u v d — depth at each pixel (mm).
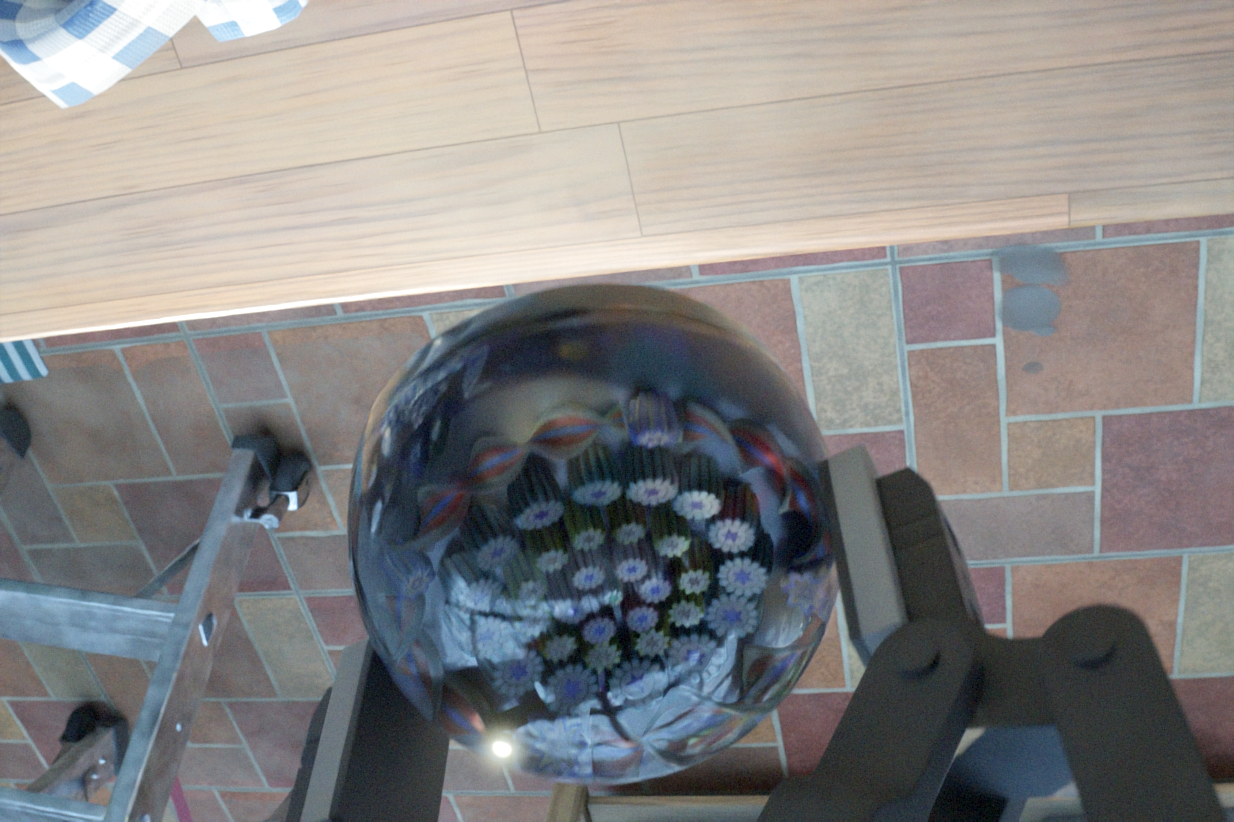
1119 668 124
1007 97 385
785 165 410
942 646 138
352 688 189
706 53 394
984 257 1393
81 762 2000
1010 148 394
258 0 406
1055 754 133
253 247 463
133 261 476
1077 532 1579
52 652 2070
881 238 419
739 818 1843
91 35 367
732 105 402
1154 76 372
